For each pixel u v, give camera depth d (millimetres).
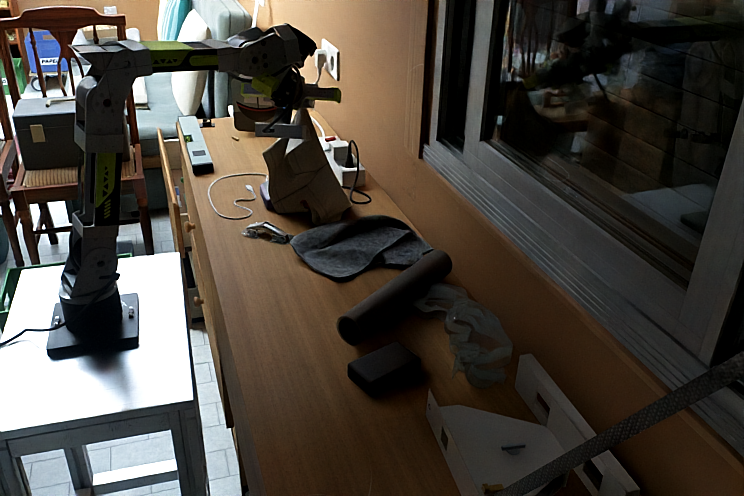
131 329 1150
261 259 1288
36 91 4894
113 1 5241
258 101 1879
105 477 1616
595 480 826
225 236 1367
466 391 968
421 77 1326
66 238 2952
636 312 815
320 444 873
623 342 846
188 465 1088
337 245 1289
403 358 988
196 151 1717
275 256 1299
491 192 1130
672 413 504
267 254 1306
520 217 1049
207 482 1610
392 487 813
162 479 1644
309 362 1019
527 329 1083
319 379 985
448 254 1347
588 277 899
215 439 1922
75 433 994
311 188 1392
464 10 1216
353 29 1743
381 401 946
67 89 3434
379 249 1283
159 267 1361
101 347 1124
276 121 1181
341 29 1845
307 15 2187
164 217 3149
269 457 851
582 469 823
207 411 2021
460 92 1313
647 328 800
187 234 2237
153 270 1351
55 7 2528
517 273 1090
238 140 1851
